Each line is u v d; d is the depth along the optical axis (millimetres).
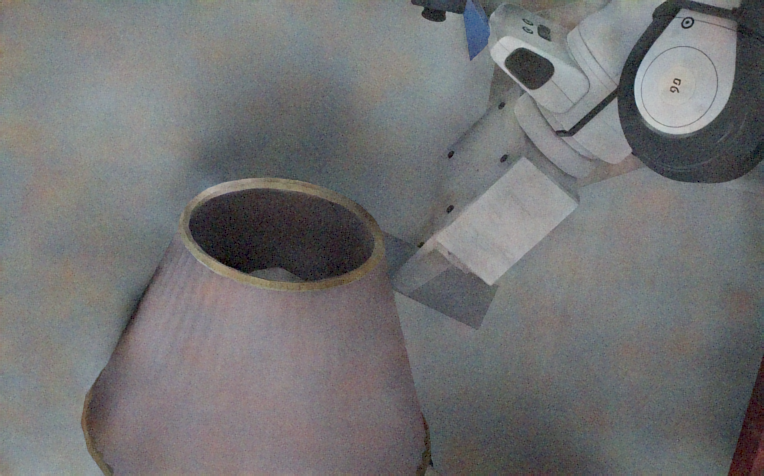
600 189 1640
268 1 1263
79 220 1247
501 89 1647
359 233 1188
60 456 1349
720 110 1040
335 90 1351
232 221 1207
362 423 1130
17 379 1282
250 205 1200
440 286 1293
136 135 1244
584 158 1213
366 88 1372
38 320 1268
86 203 1244
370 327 1120
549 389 1748
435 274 1271
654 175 1687
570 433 1814
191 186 1302
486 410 1694
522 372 1703
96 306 1298
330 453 1119
